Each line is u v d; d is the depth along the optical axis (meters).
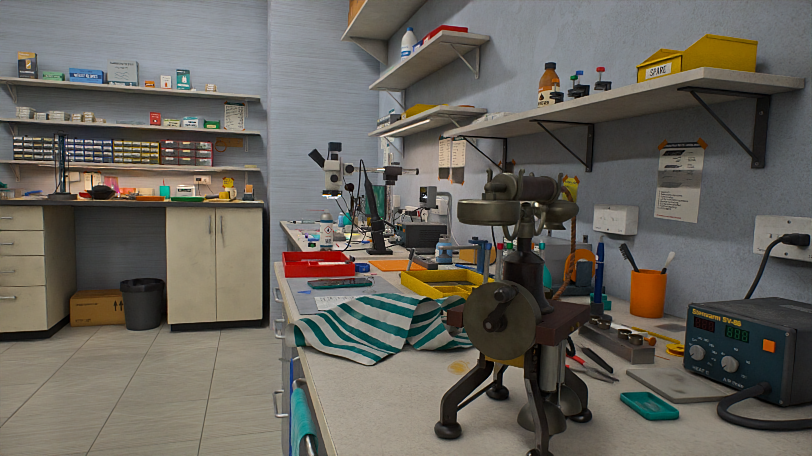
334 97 3.612
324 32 3.552
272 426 2.207
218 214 3.495
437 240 2.204
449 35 1.947
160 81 3.872
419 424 0.585
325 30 3.552
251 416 2.295
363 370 0.750
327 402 0.638
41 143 3.556
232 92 4.027
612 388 0.707
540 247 1.051
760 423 0.591
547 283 1.205
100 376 2.710
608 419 0.611
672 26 1.141
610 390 0.699
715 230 1.037
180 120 3.857
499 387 0.660
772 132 0.924
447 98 2.434
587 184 1.428
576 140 1.476
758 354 0.674
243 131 3.889
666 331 1.001
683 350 0.852
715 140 1.036
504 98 1.891
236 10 3.981
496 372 0.661
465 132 1.716
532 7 1.704
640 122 1.235
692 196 1.089
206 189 4.036
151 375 2.741
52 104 3.682
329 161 2.505
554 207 0.615
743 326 0.692
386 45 3.465
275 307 3.626
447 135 1.842
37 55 3.629
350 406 0.628
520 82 1.780
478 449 0.533
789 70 0.894
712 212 1.043
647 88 0.918
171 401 2.428
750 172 0.964
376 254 1.986
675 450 0.542
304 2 3.495
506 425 0.589
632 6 1.260
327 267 1.486
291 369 1.023
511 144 1.841
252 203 3.525
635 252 1.251
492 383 0.651
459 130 1.736
